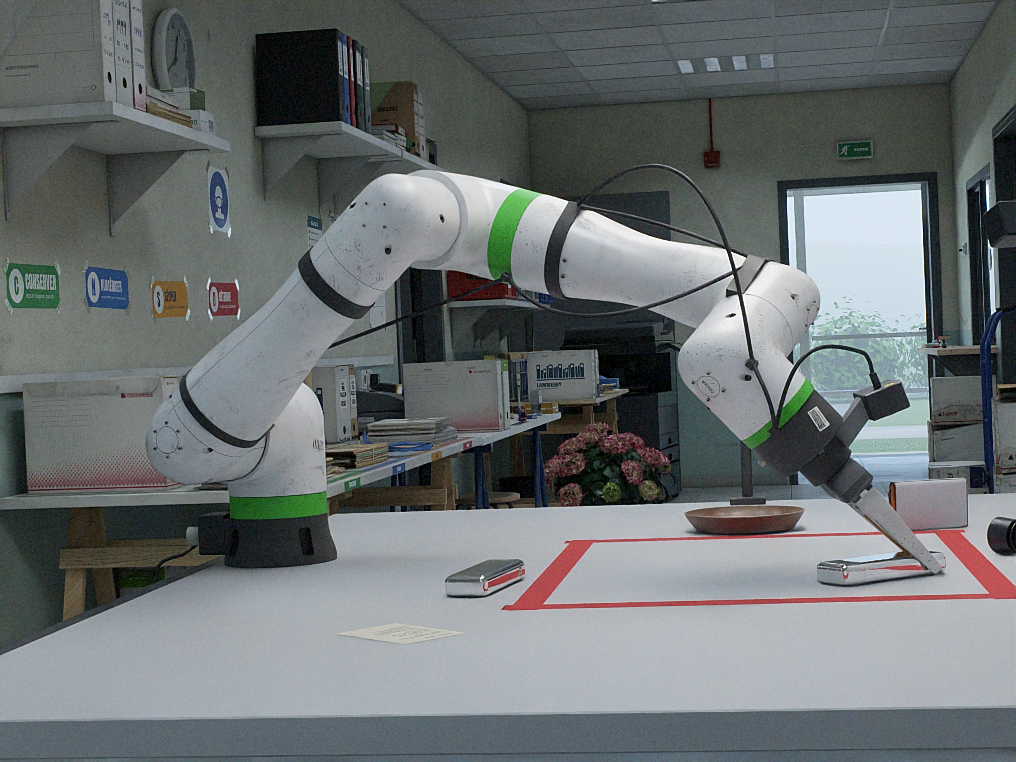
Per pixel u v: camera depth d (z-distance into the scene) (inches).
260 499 94.78
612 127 488.92
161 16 202.39
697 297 83.96
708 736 53.56
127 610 80.58
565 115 490.93
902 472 508.92
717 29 376.89
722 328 79.59
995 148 374.11
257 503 94.83
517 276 88.48
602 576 85.15
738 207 483.96
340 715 55.19
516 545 100.00
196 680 62.21
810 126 480.29
